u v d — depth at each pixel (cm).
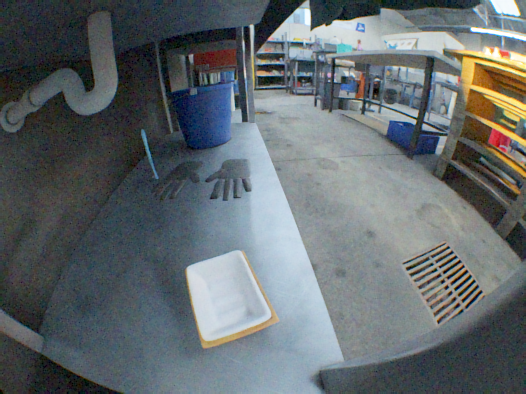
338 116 207.9
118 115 54.8
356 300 39.6
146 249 31.7
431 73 71.4
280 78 571.4
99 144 45.0
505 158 46.2
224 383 14.4
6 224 11.9
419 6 8.5
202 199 45.0
